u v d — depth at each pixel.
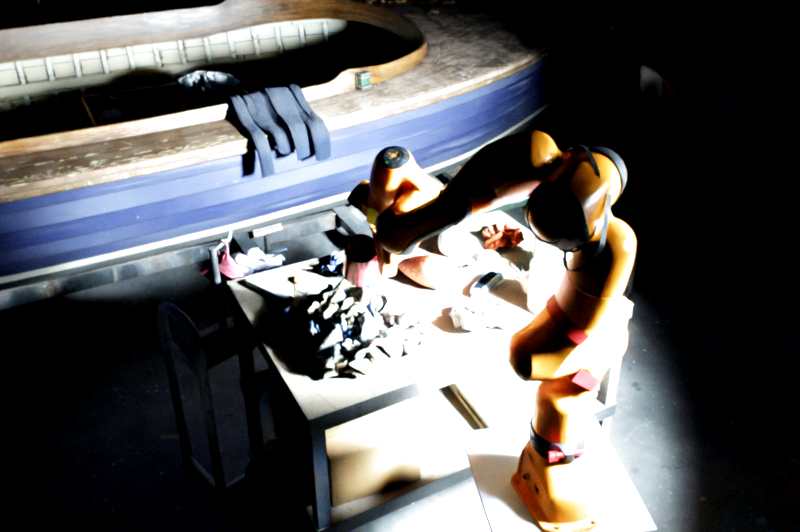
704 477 2.491
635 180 4.321
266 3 4.209
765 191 4.485
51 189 2.302
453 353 1.795
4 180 2.270
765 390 2.881
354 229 3.650
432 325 1.896
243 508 2.370
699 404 2.809
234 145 2.544
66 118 4.012
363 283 1.780
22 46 3.786
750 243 3.915
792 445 2.623
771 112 5.758
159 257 3.442
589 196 1.194
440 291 2.037
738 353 3.086
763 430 2.688
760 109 5.820
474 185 1.331
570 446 1.498
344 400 1.645
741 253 3.821
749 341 3.159
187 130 2.598
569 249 1.231
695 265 3.714
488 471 1.630
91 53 4.105
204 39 4.312
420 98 2.939
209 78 3.610
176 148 2.486
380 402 1.669
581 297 1.290
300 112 2.724
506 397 2.073
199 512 2.356
